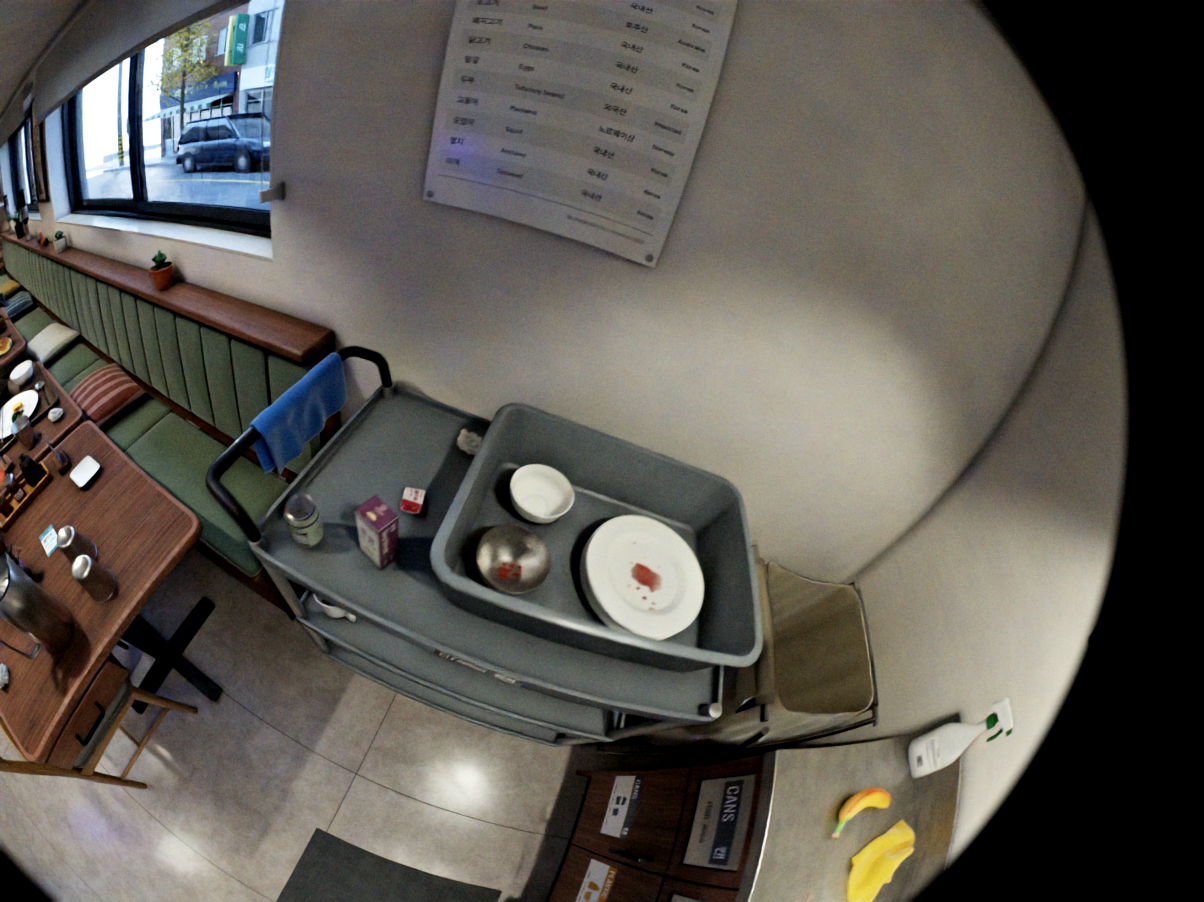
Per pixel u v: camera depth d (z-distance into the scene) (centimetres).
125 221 102.4
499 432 65.5
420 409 83.4
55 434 63.9
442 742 94.2
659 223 51.7
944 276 32.0
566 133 48.2
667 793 47.8
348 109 55.5
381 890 50.2
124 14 34.5
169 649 83.8
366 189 65.0
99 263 102.7
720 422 69.1
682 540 62.4
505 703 69.2
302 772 76.3
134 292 91.8
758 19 26.0
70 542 42.6
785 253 46.9
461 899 51.3
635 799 54.8
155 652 77.2
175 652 86.8
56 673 28.9
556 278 64.7
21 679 22.7
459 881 56.9
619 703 42.4
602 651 47.8
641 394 72.2
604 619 52.1
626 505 72.3
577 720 67.5
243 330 82.3
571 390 77.3
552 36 38.8
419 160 58.9
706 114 38.9
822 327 50.3
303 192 68.9
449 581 42.3
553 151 50.6
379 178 62.9
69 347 125.9
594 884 40.5
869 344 47.1
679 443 75.4
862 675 49.6
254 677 95.2
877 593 64.5
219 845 46.2
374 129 57.0
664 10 30.7
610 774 70.7
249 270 86.6
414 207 64.7
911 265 35.5
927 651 37.1
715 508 65.5
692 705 43.6
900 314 41.0
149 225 97.9
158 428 108.5
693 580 56.3
